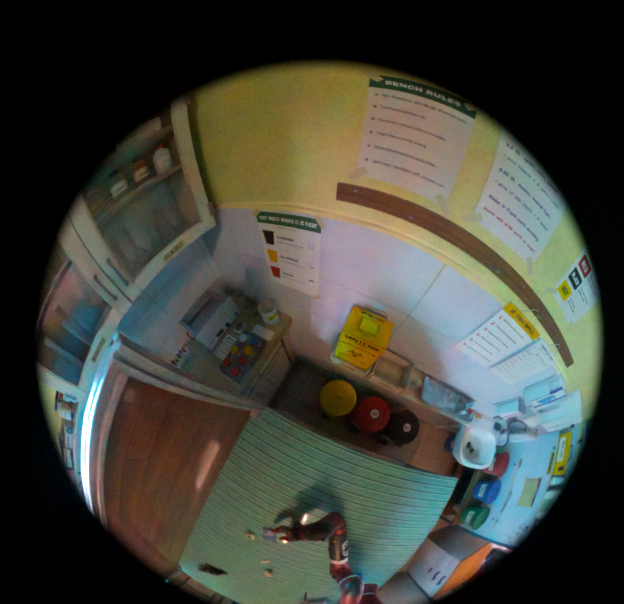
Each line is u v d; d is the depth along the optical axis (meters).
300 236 0.476
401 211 0.275
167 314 0.699
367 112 0.092
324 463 0.660
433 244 0.307
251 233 0.545
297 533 0.371
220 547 0.331
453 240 0.257
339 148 0.201
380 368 0.786
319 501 0.566
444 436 1.401
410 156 0.156
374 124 0.117
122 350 0.116
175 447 0.287
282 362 1.356
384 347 0.524
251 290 0.953
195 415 0.355
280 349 1.195
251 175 0.322
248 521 0.476
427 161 0.147
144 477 0.163
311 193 0.339
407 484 0.589
